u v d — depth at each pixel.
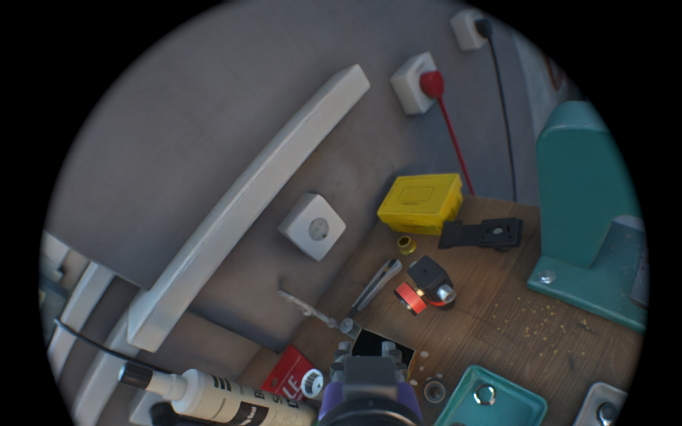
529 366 0.288
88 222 0.280
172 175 0.322
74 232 0.273
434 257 0.440
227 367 0.541
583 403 0.227
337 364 0.235
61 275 0.401
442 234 0.403
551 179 0.223
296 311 0.523
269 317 0.490
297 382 0.463
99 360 0.352
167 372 0.399
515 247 0.335
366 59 0.419
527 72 0.850
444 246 0.397
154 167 0.306
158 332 0.326
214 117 0.326
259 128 0.365
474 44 0.501
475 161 0.716
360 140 0.473
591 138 0.164
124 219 0.305
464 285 0.386
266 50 0.328
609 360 0.241
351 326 0.417
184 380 0.266
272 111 0.366
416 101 0.464
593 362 0.251
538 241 0.353
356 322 0.462
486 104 0.661
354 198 0.511
